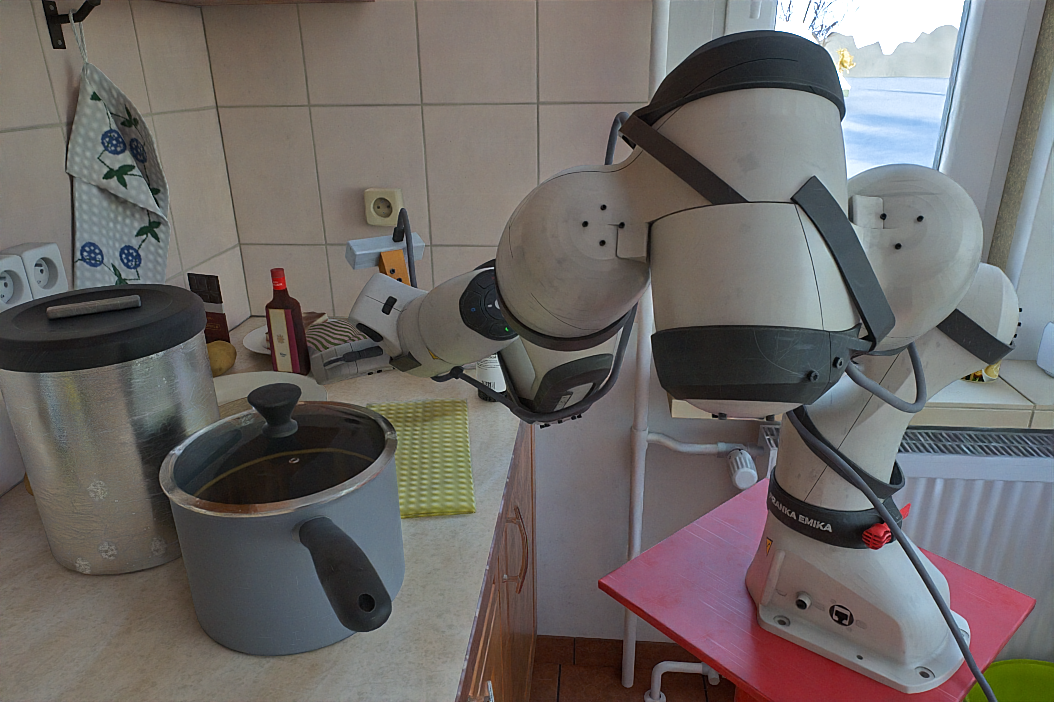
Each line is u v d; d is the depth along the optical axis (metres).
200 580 0.609
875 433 0.680
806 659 0.723
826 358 0.381
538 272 0.448
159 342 0.673
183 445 0.657
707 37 1.206
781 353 0.370
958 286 0.418
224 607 0.605
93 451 0.671
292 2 1.205
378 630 0.648
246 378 1.123
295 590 0.596
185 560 0.621
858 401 0.681
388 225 1.338
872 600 0.701
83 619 0.666
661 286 0.408
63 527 0.705
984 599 0.799
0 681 0.600
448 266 1.389
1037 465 1.282
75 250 0.962
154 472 0.703
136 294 0.769
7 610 0.679
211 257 1.315
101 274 0.992
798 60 0.384
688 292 0.389
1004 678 1.410
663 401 1.459
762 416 0.405
